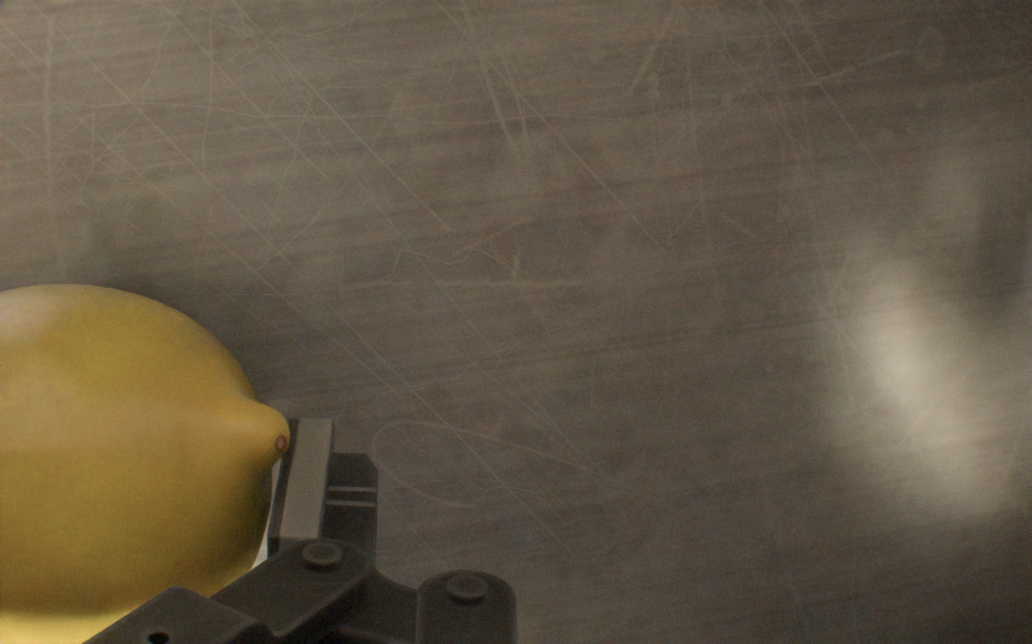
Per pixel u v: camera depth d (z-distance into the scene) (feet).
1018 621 1.046
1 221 0.890
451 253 0.932
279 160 0.906
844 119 0.949
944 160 0.964
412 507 0.964
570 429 0.967
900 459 1.005
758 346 0.973
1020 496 1.024
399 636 0.639
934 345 0.990
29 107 0.878
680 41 0.923
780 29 0.930
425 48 0.903
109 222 0.899
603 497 0.980
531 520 0.977
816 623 1.022
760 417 0.984
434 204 0.924
